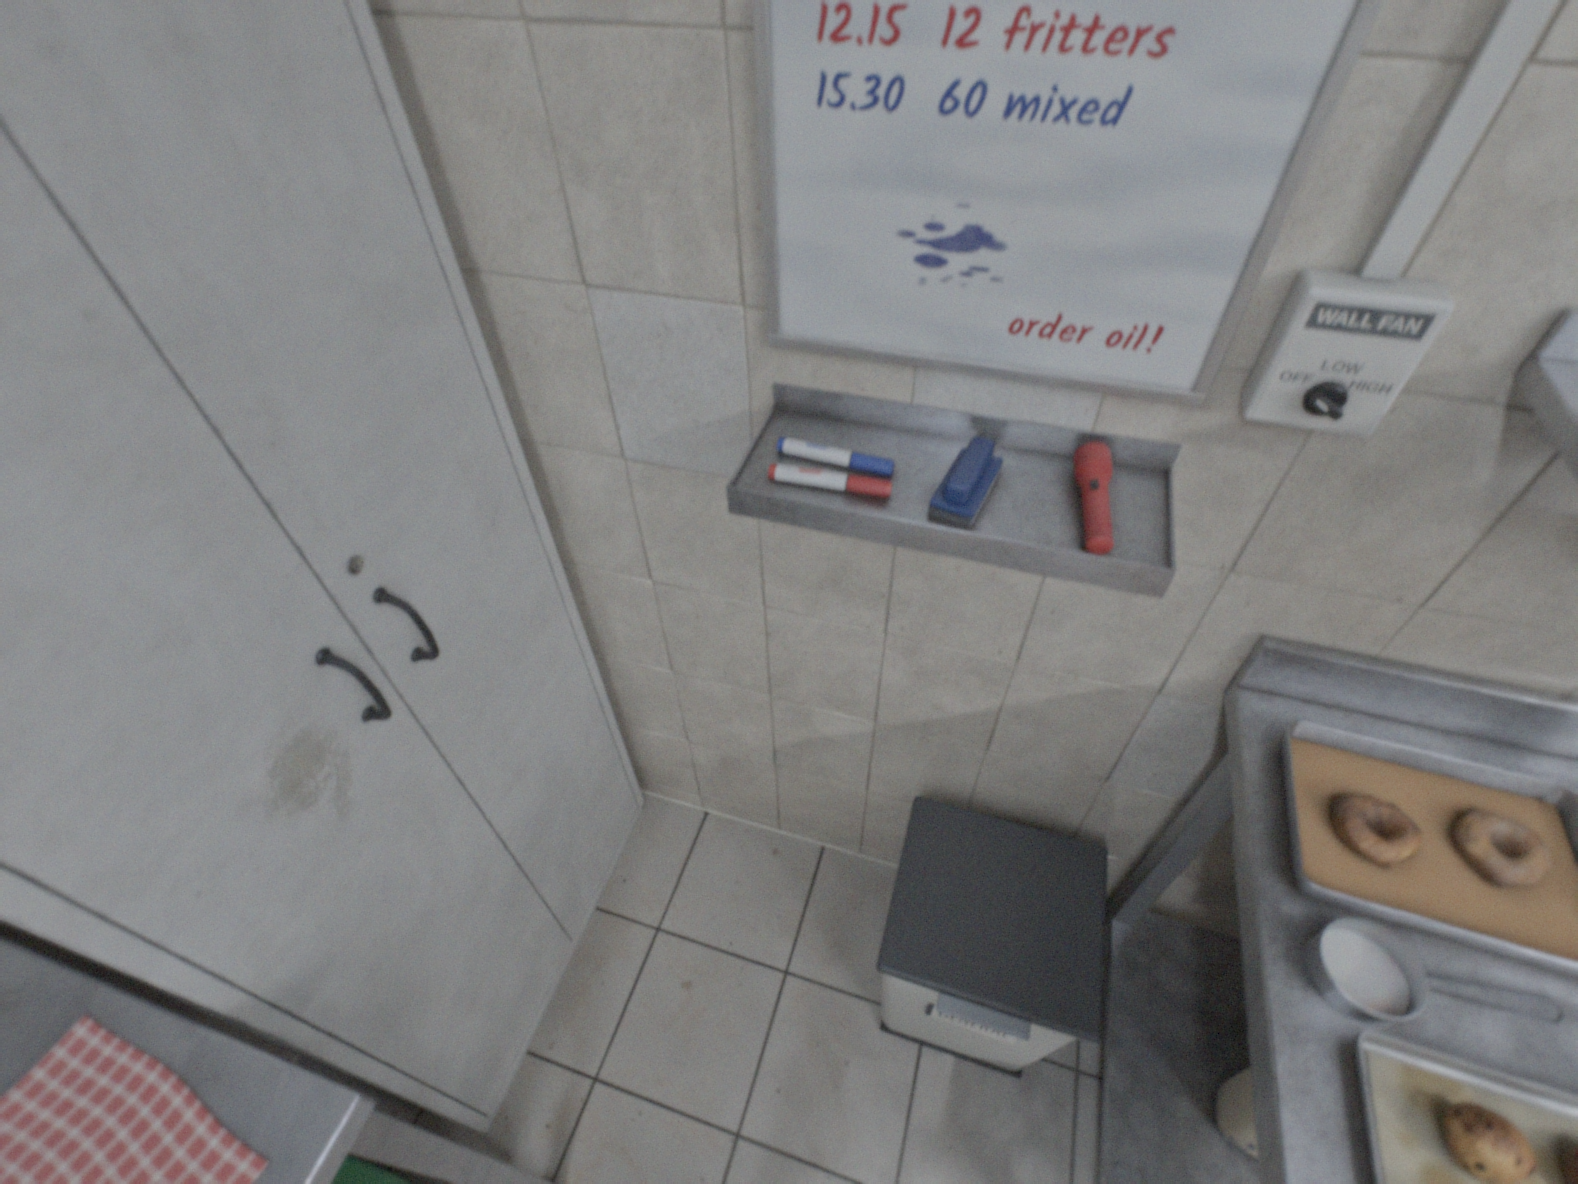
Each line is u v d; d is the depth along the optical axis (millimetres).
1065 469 835
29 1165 677
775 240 766
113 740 616
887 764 1454
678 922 1685
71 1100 709
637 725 1661
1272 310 685
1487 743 928
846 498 811
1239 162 606
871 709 1337
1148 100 595
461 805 1106
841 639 1221
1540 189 570
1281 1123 675
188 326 604
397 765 953
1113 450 828
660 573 1244
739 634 1299
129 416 577
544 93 747
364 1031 1002
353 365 762
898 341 807
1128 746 1191
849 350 828
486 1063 1348
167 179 567
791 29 635
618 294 886
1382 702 939
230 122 602
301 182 669
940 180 683
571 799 1452
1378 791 876
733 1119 1435
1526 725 896
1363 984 742
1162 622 988
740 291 836
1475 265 615
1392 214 595
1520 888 797
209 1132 689
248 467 678
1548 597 799
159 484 608
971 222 700
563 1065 1504
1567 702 865
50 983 781
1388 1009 726
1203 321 699
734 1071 1488
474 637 1050
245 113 611
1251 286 663
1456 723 926
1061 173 649
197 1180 666
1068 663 1098
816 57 644
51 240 509
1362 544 822
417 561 910
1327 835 841
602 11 680
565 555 1290
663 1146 1409
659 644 1399
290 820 808
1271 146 592
